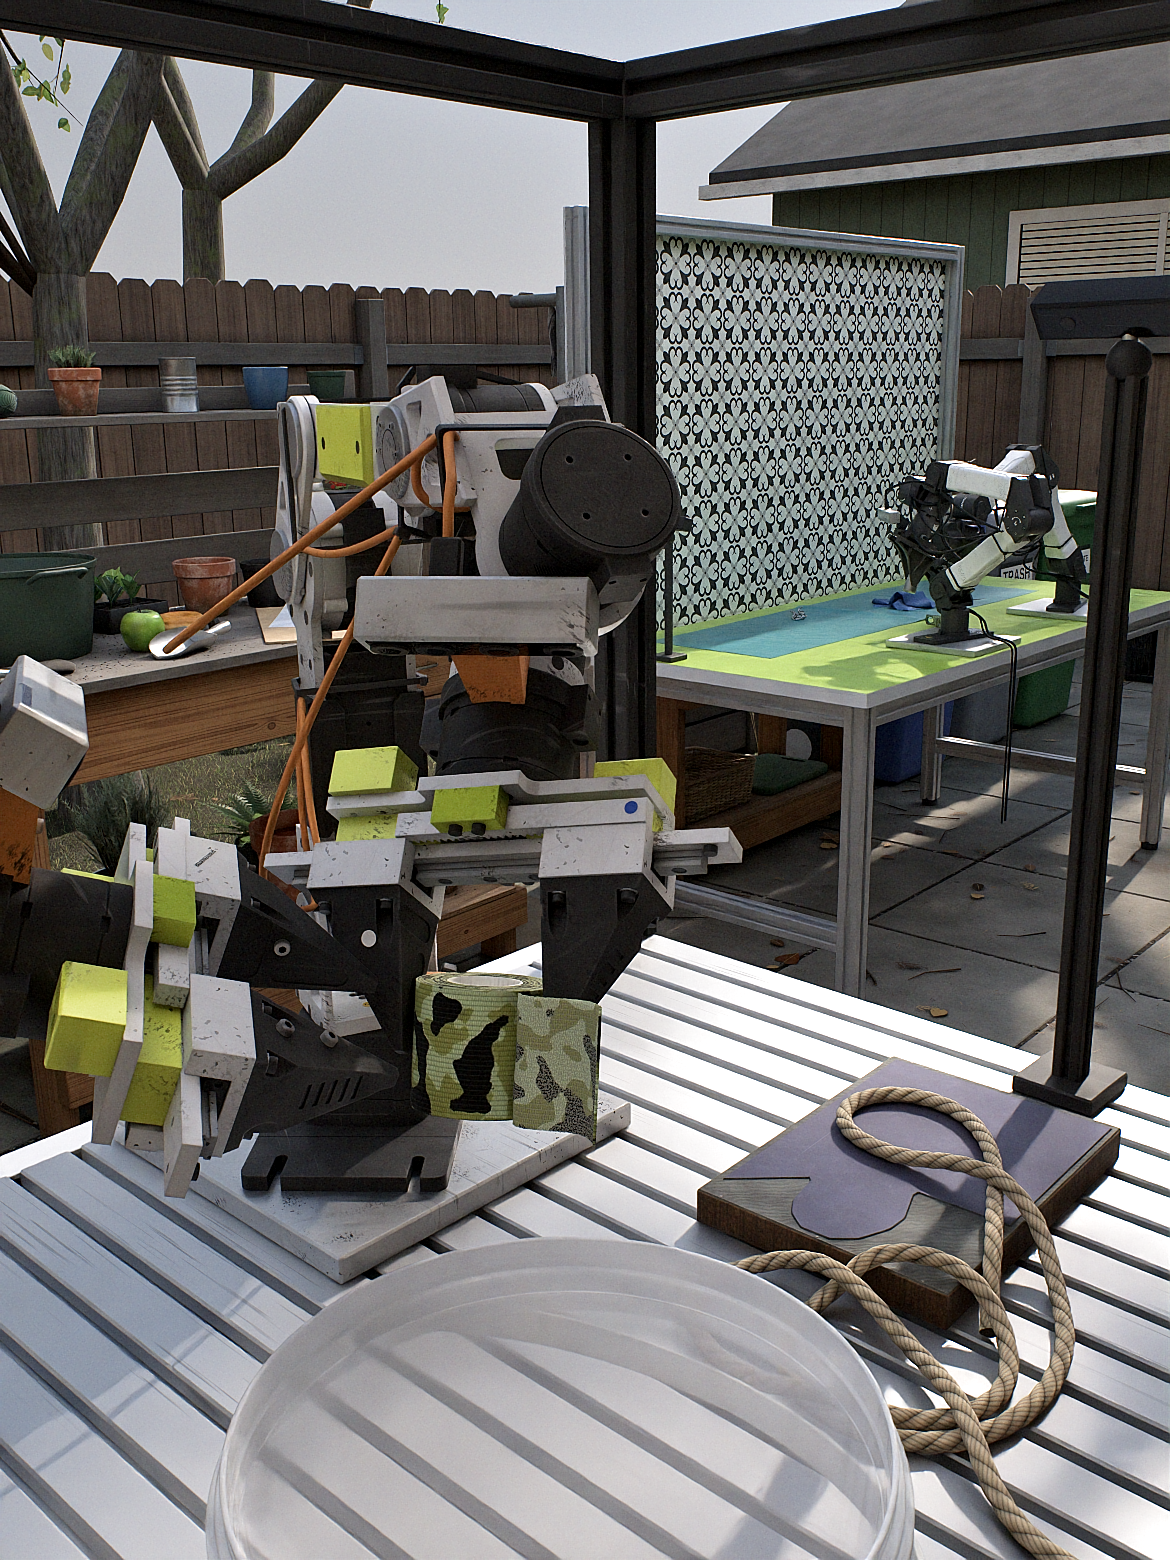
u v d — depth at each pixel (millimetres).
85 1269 862
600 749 1314
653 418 1240
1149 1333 793
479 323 6915
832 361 3979
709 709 5170
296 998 2982
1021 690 5646
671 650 3246
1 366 5220
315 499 863
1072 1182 908
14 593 2568
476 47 1037
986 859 4209
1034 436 7037
